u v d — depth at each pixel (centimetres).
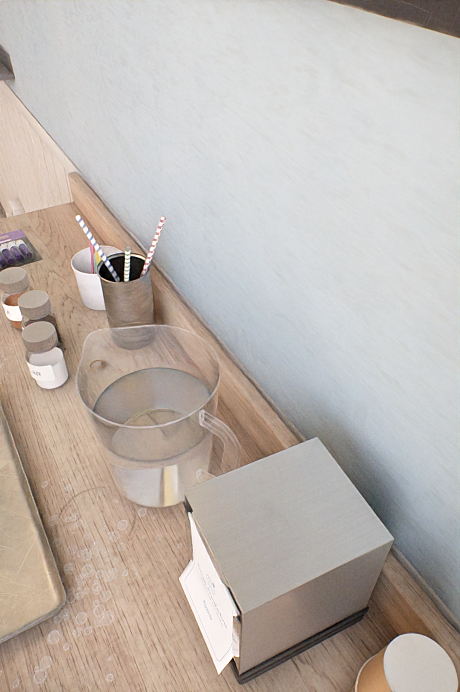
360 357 44.5
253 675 45.3
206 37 49.0
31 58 112.5
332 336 47.1
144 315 74.3
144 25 59.5
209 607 46.4
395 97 32.4
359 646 48.5
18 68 127.7
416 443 41.8
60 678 46.7
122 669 47.2
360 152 36.5
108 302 72.6
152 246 70.6
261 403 62.0
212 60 49.4
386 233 36.9
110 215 94.1
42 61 105.2
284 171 45.2
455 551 42.0
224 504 42.1
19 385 72.4
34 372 69.3
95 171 97.9
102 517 58.0
